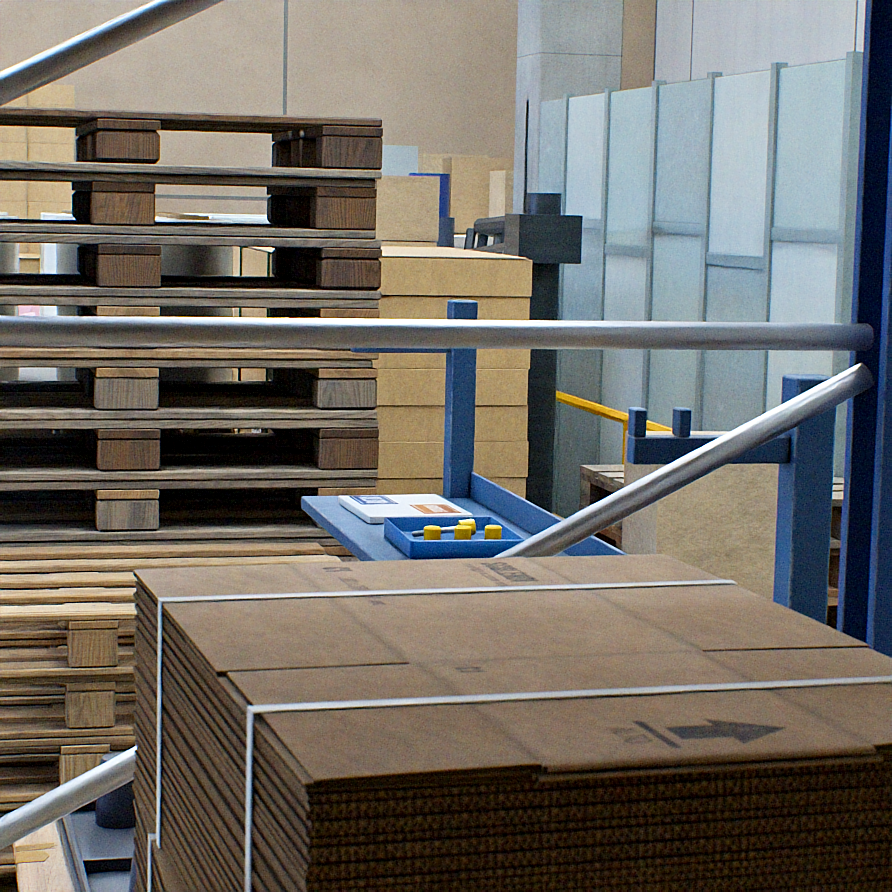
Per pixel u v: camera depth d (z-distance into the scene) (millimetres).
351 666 1078
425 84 13825
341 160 5017
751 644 1154
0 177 4855
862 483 1736
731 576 5101
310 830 876
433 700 1003
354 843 882
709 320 7596
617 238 8618
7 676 4128
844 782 943
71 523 5258
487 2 13855
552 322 1632
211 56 13486
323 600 1250
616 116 8623
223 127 5307
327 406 5084
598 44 9737
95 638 4159
